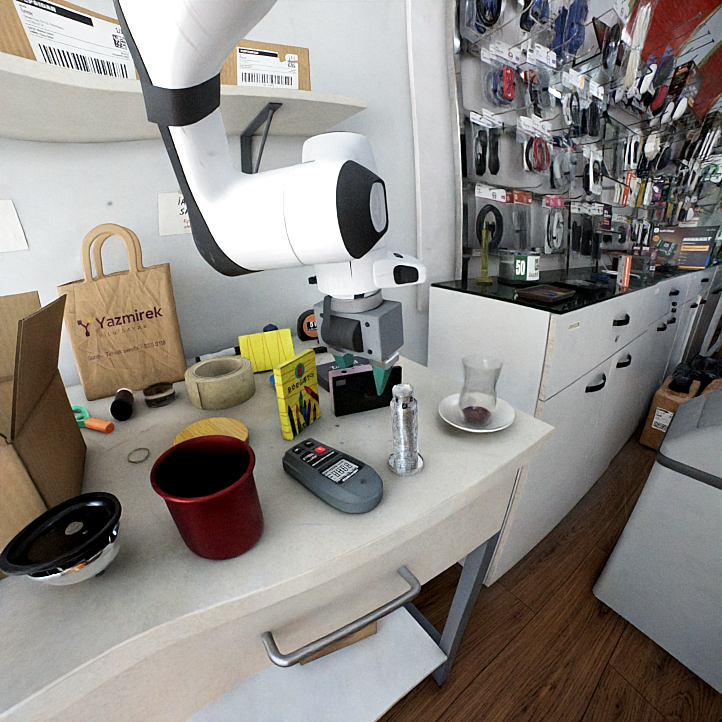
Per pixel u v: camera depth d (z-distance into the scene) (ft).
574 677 2.340
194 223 0.932
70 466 1.001
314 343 2.584
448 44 2.639
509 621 2.832
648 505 2.352
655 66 3.888
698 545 2.109
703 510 2.045
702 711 2.161
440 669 2.260
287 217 0.877
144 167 1.901
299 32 2.079
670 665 2.392
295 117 1.908
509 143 3.444
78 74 1.092
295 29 2.057
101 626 0.613
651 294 3.583
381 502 1.049
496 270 3.839
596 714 2.155
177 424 1.530
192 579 0.753
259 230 0.910
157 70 0.576
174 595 0.700
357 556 0.885
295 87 1.672
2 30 1.039
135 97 1.247
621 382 3.616
